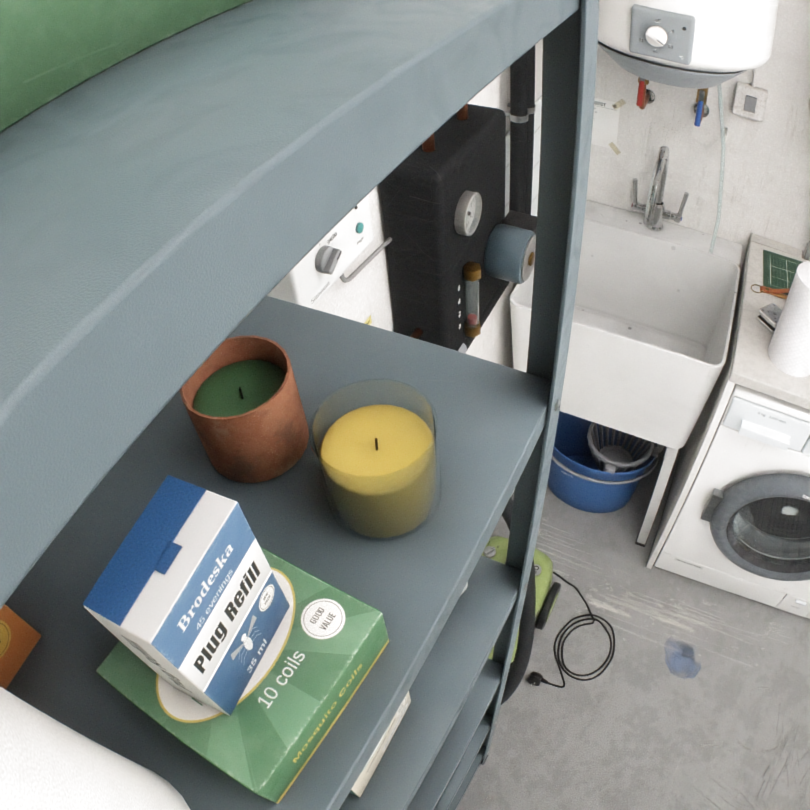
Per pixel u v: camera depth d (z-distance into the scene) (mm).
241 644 318
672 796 1490
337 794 332
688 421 1544
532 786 1574
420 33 176
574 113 354
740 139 1462
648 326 1905
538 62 1345
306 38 182
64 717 364
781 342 1258
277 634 355
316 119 136
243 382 478
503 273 1078
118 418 109
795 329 1203
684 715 1646
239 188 119
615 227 1744
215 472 491
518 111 1183
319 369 553
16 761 174
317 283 750
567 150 375
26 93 169
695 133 1523
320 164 139
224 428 432
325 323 591
